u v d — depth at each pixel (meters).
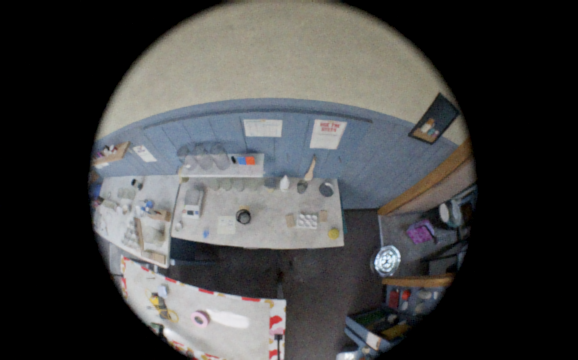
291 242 0.953
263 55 0.393
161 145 0.751
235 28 0.283
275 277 1.627
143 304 0.670
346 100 0.553
